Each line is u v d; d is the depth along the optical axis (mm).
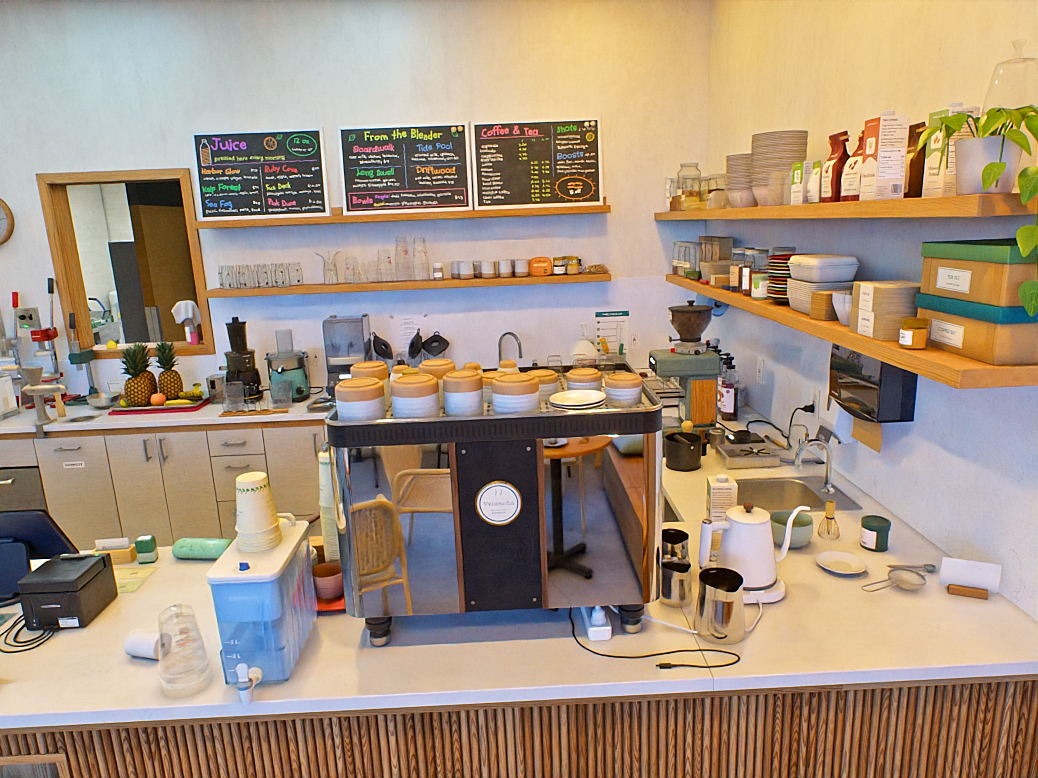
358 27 3720
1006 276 1311
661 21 3755
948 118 1319
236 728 1439
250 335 4069
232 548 1486
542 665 1467
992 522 1685
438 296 4048
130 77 3745
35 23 3672
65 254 3968
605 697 1441
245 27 3705
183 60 3733
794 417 2840
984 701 1473
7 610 1772
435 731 1453
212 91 3772
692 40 3781
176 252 5742
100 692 1438
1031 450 1547
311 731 1446
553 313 4089
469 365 1733
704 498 2293
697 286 3149
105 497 3634
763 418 3145
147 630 1560
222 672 1487
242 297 4018
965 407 1766
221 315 4038
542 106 3837
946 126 1400
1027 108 1285
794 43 2710
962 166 1359
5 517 1762
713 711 1463
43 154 3822
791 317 2119
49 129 3793
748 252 2573
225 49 3726
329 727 1445
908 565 1800
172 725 1428
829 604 1651
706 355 2842
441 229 3973
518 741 1464
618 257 4037
